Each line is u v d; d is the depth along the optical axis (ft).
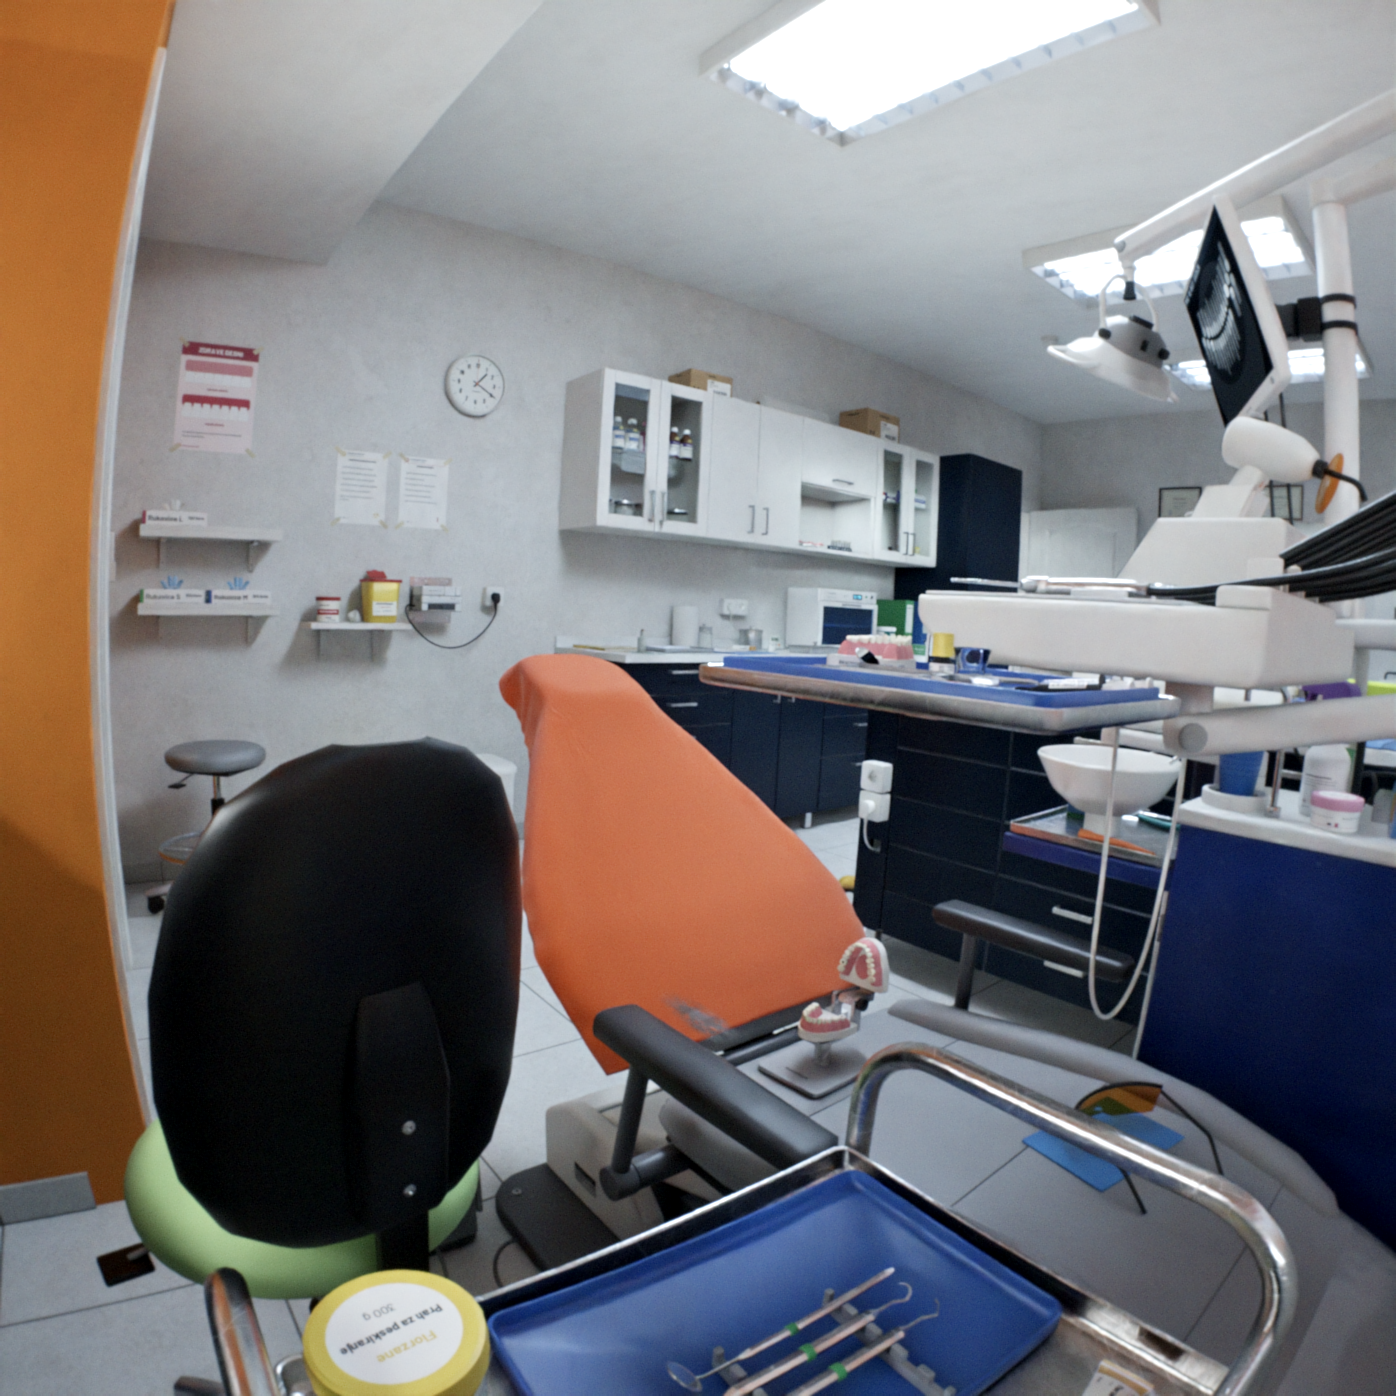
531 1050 6.298
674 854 4.221
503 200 9.945
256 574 9.579
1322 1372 1.645
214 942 1.437
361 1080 1.623
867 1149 1.840
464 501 11.219
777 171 9.050
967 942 3.962
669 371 13.064
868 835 8.235
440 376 10.729
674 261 12.036
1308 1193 2.302
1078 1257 2.055
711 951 3.853
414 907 1.696
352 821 1.540
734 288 13.082
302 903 1.508
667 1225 1.542
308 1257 1.806
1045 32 5.696
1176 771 3.617
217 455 9.066
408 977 1.725
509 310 11.205
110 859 4.058
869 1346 1.217
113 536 7.182
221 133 6.100
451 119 7.868
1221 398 4.174
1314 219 3.333
